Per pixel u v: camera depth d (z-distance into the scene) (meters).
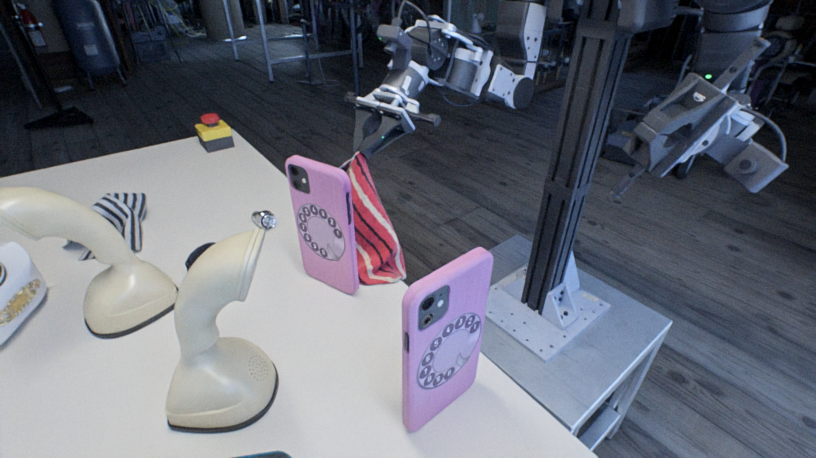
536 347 0.870
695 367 1.411
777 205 2.310
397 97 0.584
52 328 0.563
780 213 2.240
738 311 1.630
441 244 1.986
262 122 3.341
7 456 0.422
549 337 0.893
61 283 0.637
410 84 0.597
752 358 1.444
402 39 0.559
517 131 3.218
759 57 3.155
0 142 2.968
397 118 0.578
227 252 0.359
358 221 0.631
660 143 0.358
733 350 1.472
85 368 0.510
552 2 0.639
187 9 9.238
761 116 0.421
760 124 0.496
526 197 2.365
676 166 2.716
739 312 1.625
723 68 0.564
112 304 0.534
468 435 0.443
